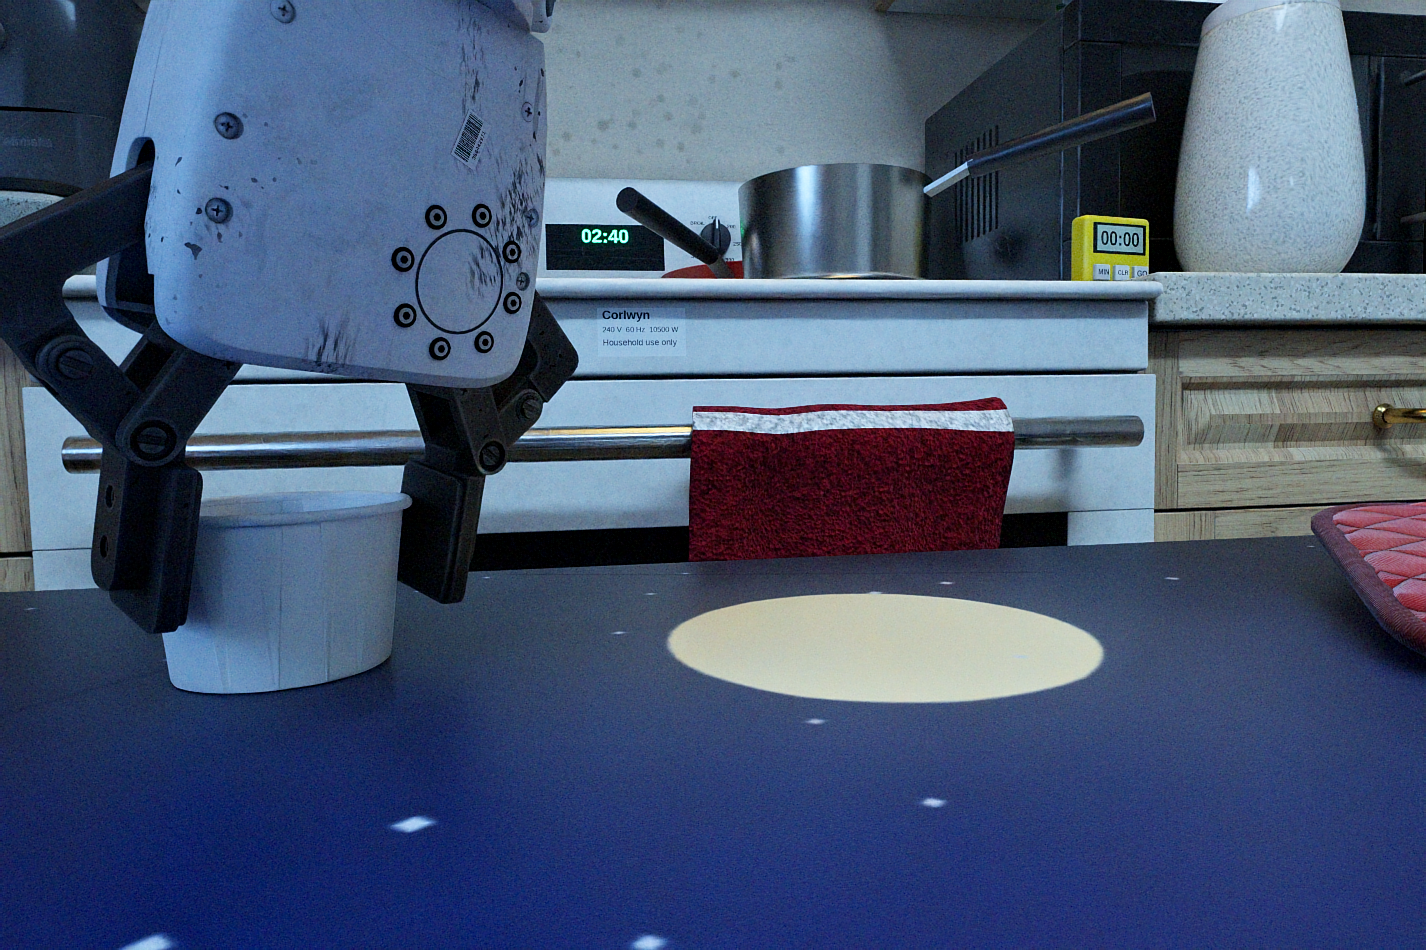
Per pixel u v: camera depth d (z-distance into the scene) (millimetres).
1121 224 813
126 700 234
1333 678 235
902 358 656
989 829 155
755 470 558
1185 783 172
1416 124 929
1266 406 737
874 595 349
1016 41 1320
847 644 277
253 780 181
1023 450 662
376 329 231
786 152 1276
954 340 662
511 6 231
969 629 293
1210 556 423
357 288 224
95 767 189
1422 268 940
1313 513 746
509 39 240
